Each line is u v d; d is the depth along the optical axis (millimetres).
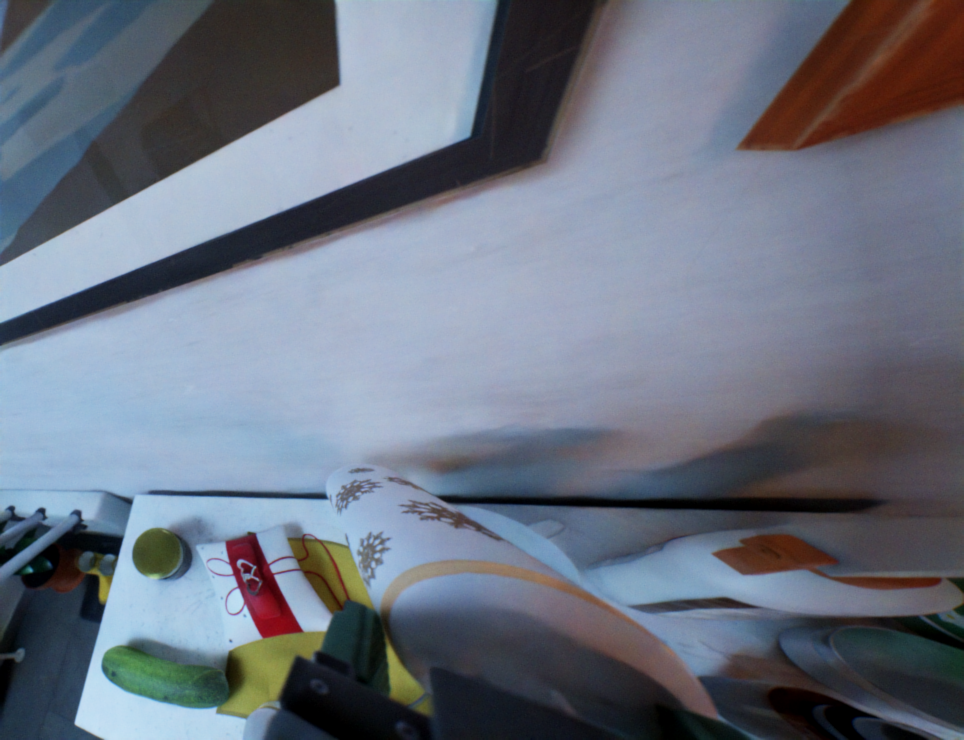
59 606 1242
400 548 133
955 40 80
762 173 116
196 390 300
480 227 145
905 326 152
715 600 199
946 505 264
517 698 57
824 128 95
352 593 358
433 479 382
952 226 119
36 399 371
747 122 106
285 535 419
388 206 131
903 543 134
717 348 177
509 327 187
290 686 78
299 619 333
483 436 288
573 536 322
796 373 182
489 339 197
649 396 215
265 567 375
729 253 138
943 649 191
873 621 226
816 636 214
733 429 229
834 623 231
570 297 166
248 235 151
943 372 168
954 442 207
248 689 331
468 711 54
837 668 204
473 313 183
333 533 417
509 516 356
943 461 222
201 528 502
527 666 90
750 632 241
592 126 112
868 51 84
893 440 213
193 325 228
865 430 210
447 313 186
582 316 174
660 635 256
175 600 433
